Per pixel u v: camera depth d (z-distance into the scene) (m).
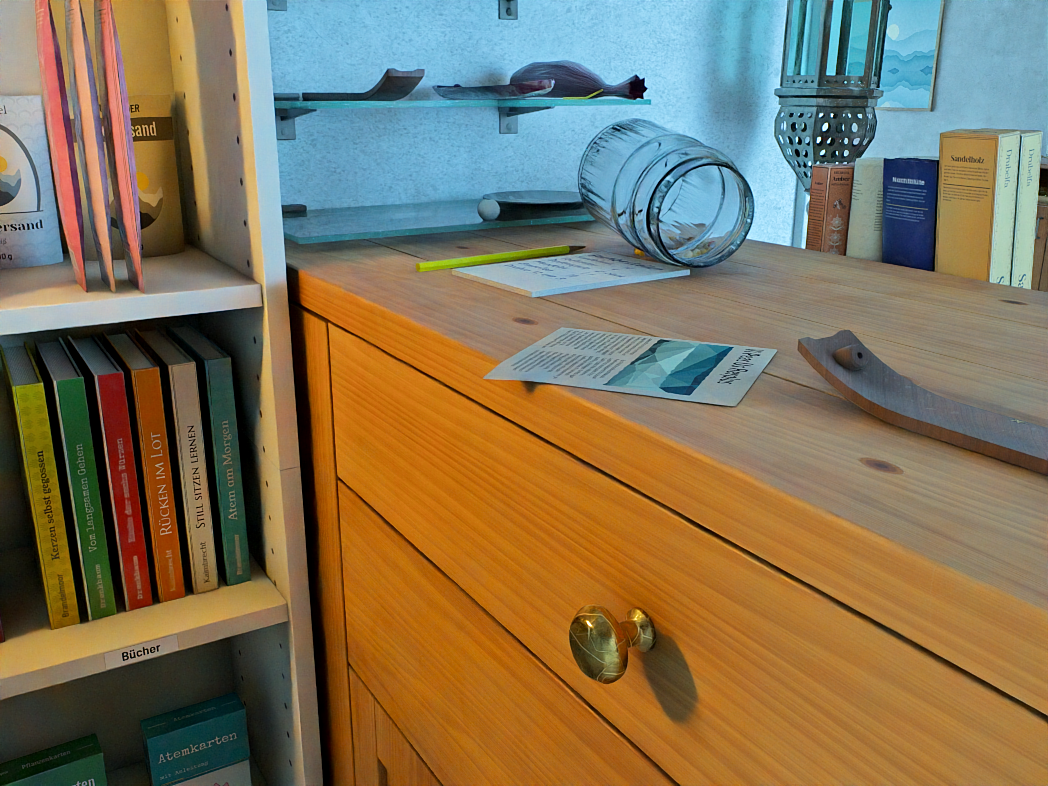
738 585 0.374
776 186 1.361
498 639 0.564
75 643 0.782
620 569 0.443
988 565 0.291
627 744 0.462
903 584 0.304
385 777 0.805
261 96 0.717
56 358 0.825
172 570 0.841
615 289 0.688
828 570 0.330
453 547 0.598
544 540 0.499
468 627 0.598
